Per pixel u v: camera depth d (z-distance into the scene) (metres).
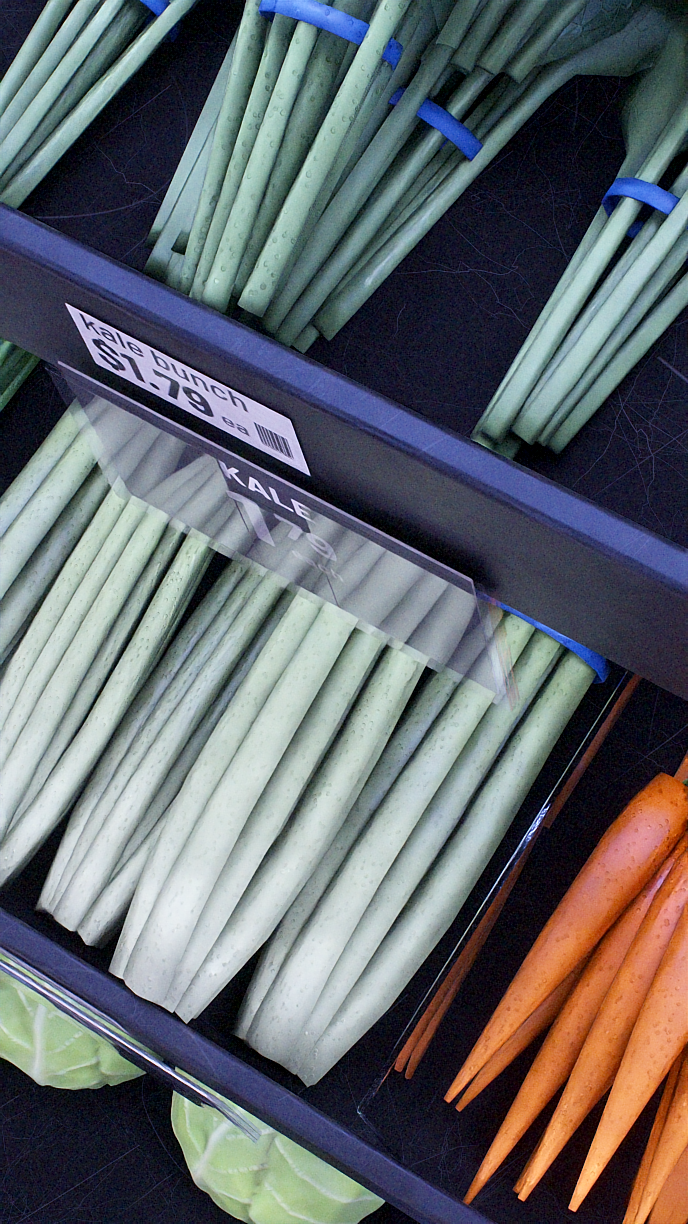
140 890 0.873
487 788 0.892
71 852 0.908
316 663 0.857
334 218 0.615
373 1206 1.297
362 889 0.868
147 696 0.927
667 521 0.583
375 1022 0.897
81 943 0.927
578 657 0.902
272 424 0.589
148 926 0.864
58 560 0.949
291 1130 0.844
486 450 0.549
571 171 0.628
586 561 0.544
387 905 0.874
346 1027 0.871
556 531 0.539
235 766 0.858
